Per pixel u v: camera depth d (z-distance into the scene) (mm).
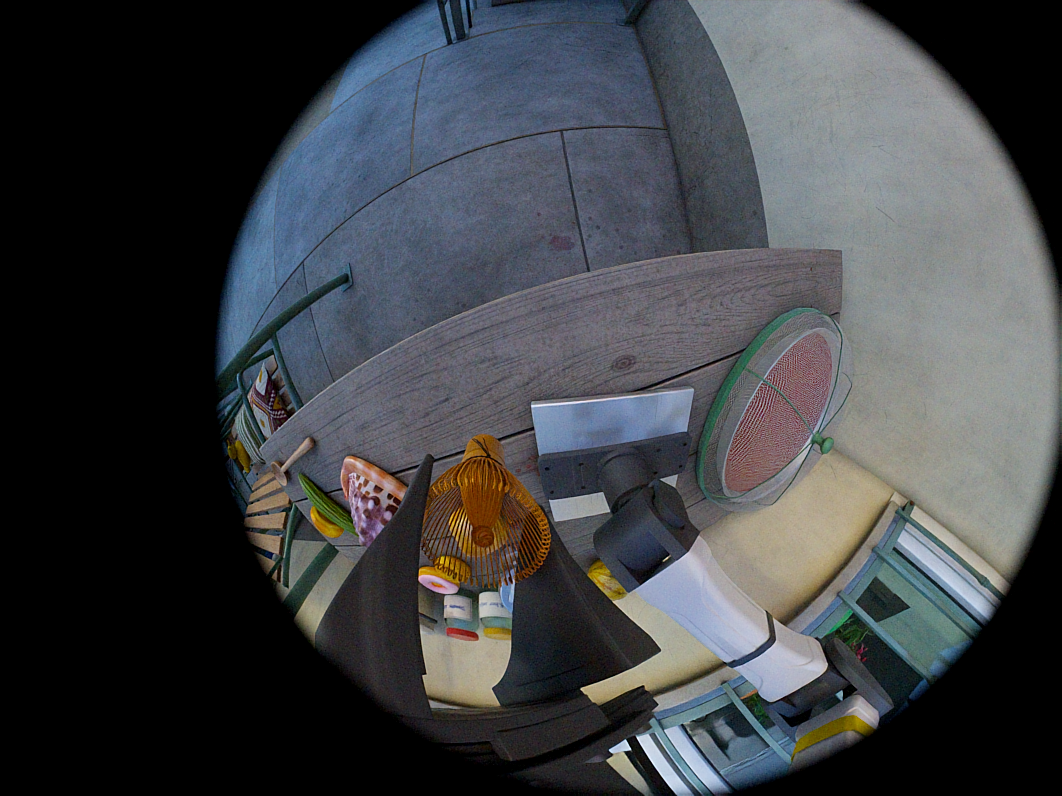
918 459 310
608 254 895
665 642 273
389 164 351
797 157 387
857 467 507
